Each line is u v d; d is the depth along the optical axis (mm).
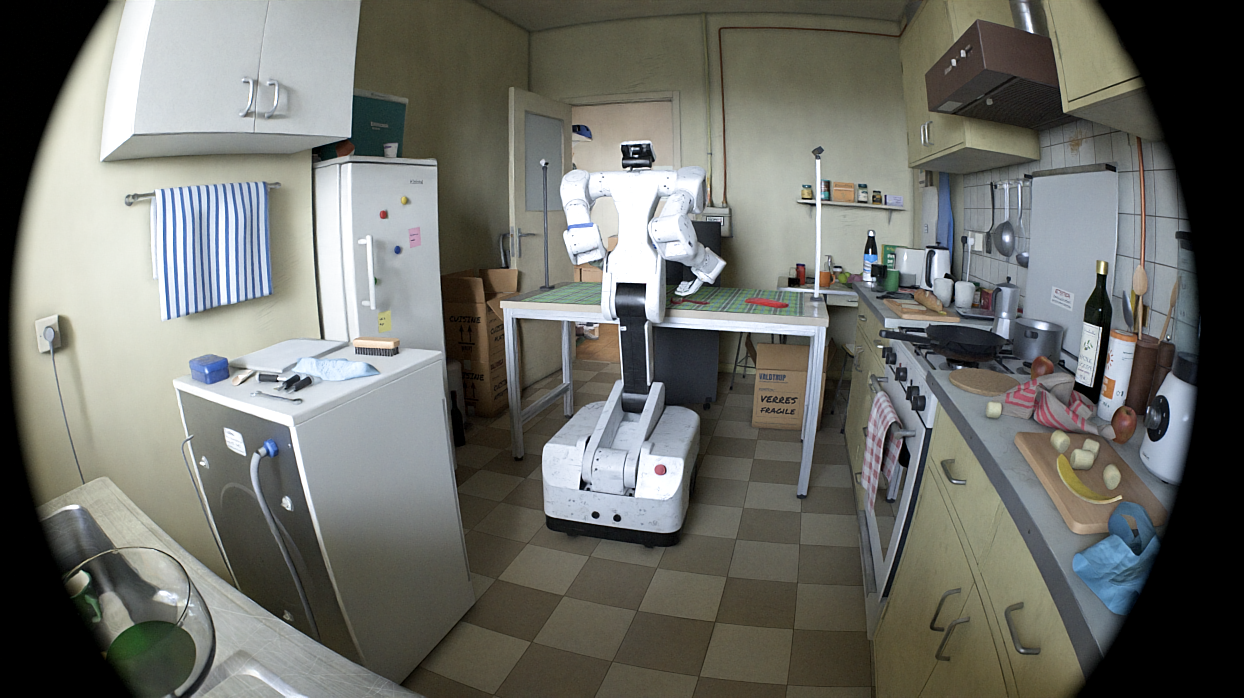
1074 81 630
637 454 1892
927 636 786
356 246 1785
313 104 1319
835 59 3354
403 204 2009
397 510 1230
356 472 1093
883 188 3462
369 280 1803
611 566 1827
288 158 1595
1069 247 1079
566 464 1948
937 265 2027
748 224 3854
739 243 3905
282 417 922
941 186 2468
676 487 1825
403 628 1219
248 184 1377
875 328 1996
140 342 1090
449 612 1435
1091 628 251
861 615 1426
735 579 1713
